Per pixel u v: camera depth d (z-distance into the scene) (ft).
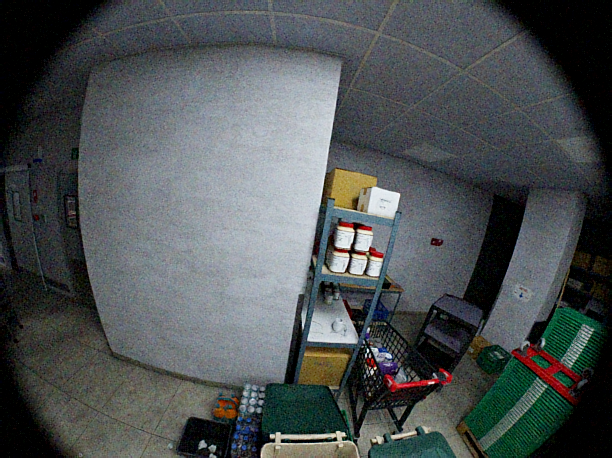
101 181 3.352
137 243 3.821
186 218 3.735
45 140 4.230
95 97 2.743
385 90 3.788
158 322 4.433
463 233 10.125
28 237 5.144
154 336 4.570
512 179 6.193
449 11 1.289
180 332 4.530
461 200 9.549
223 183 3.587
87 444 2.104
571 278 6.323
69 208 7.219
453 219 9.854
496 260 10.825
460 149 5.655
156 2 1.450
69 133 4.363
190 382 5.004
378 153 8.784
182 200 3.628
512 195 8.299
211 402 4.552
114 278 4.040
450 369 5.190
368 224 9.764
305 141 3.438
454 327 6.656
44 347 3.626
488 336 7.557
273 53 2.889
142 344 4.661
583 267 5.179
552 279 4.799
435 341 5.821
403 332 9.479
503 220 9.998
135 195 3.521
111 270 3.975
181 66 2.821
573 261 5.811
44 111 3.681
